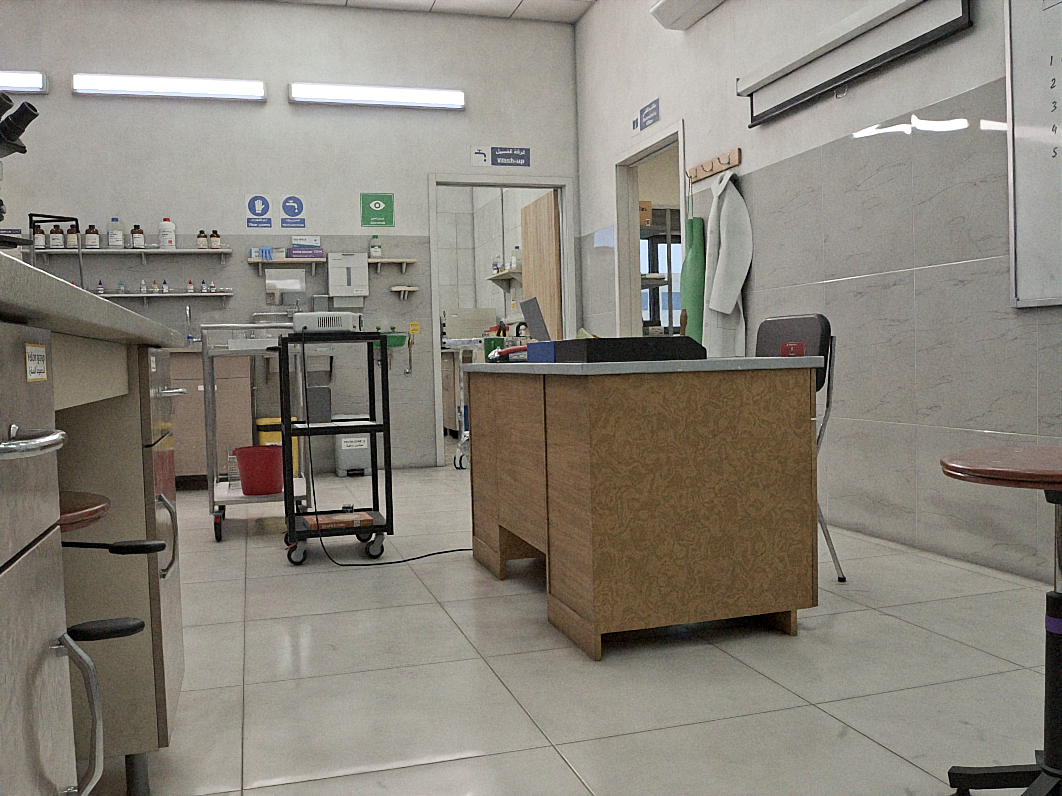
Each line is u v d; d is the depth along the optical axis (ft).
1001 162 10.301
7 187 19.798
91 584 5.273
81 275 6.064
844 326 13.235
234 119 21.106
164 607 5.590
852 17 12.245
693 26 17.242
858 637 8.292
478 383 11.595
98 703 2.635
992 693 6.814
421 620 9.268
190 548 13.202
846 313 13.177
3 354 2.171
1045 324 9.817
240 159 21.175
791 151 14.331
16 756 2.107
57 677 2.585
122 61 20.375
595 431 7.805
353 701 7.078
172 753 6.162
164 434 6.353
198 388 19.218
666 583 8.039
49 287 2.235
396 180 22.212
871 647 7.999
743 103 15.644
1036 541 10.038
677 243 37.286
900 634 8.332
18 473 2.267
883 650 7.906
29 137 19.888
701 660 7.818
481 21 22.673
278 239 21.478
